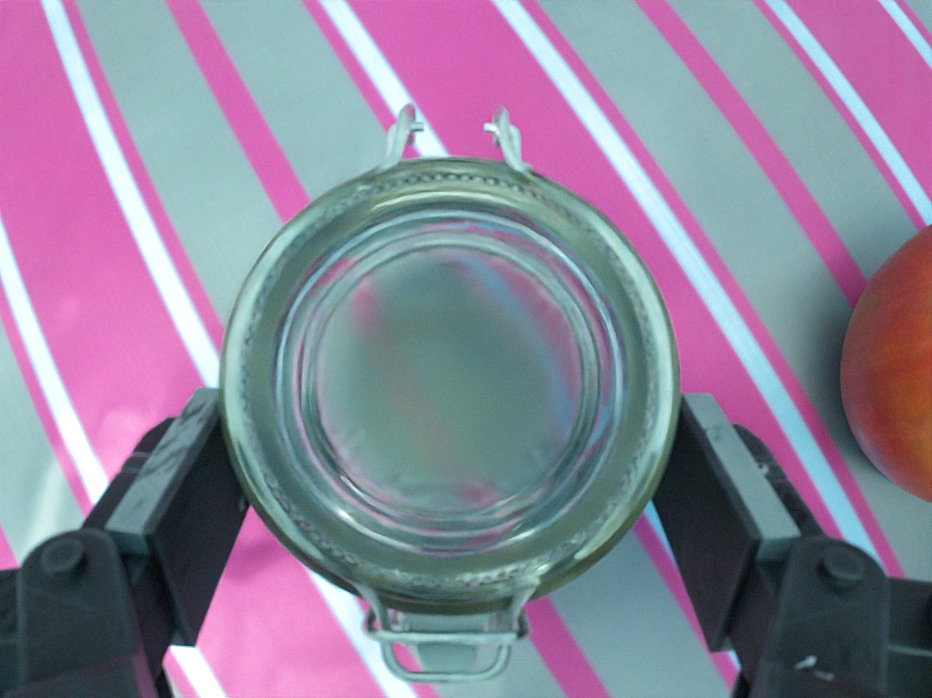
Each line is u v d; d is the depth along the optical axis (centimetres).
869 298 12.4
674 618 14.1
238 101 15.8
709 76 16.2
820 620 5.8
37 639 5.2
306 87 15.9
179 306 15.0
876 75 16.5
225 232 15.3
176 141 15.7
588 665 13.9
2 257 15.1
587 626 14.1
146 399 14.6
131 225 15.3
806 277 15.4
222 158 15.6
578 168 15.7
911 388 10.6
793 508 8.1
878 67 16.5
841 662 5.3
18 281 15.0
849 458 14.8
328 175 15.6
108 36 16.1
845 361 13.1
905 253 11.6
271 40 16.1
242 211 15.4
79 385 14.6
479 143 15.8
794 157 15.9
